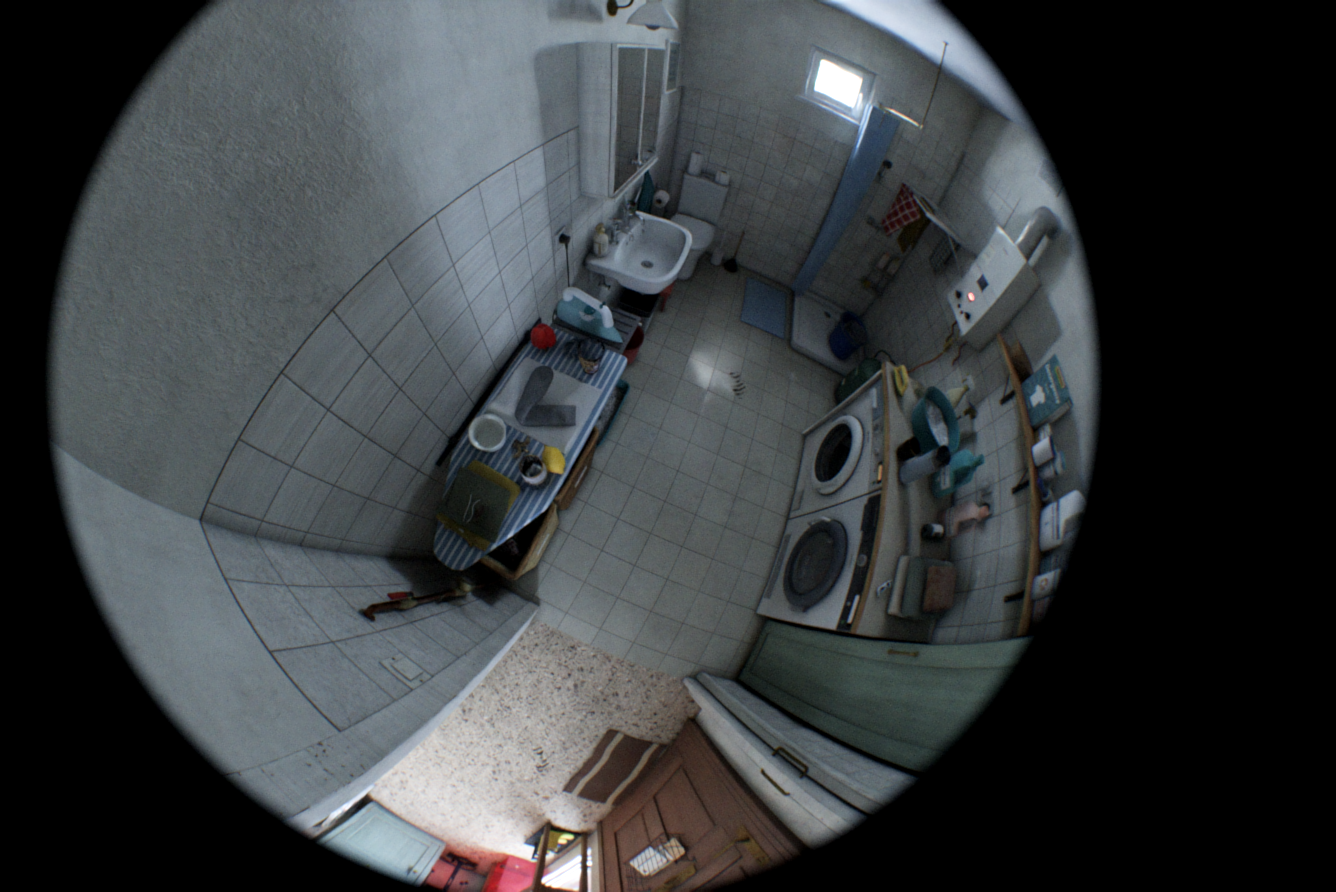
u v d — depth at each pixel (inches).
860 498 38.88
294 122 9.38
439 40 13.27
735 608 53.21
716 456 71.60
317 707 6.35
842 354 80.23
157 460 7.26
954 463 25.56
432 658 18.68
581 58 26.26
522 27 17.79
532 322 50.10
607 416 75.94
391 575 30.63
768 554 58.53
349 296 19.70
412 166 19.18
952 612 14.94
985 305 23.02
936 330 44.28
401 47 11.52
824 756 9.69
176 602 3.98
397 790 23.83
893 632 19.71
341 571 22.76
